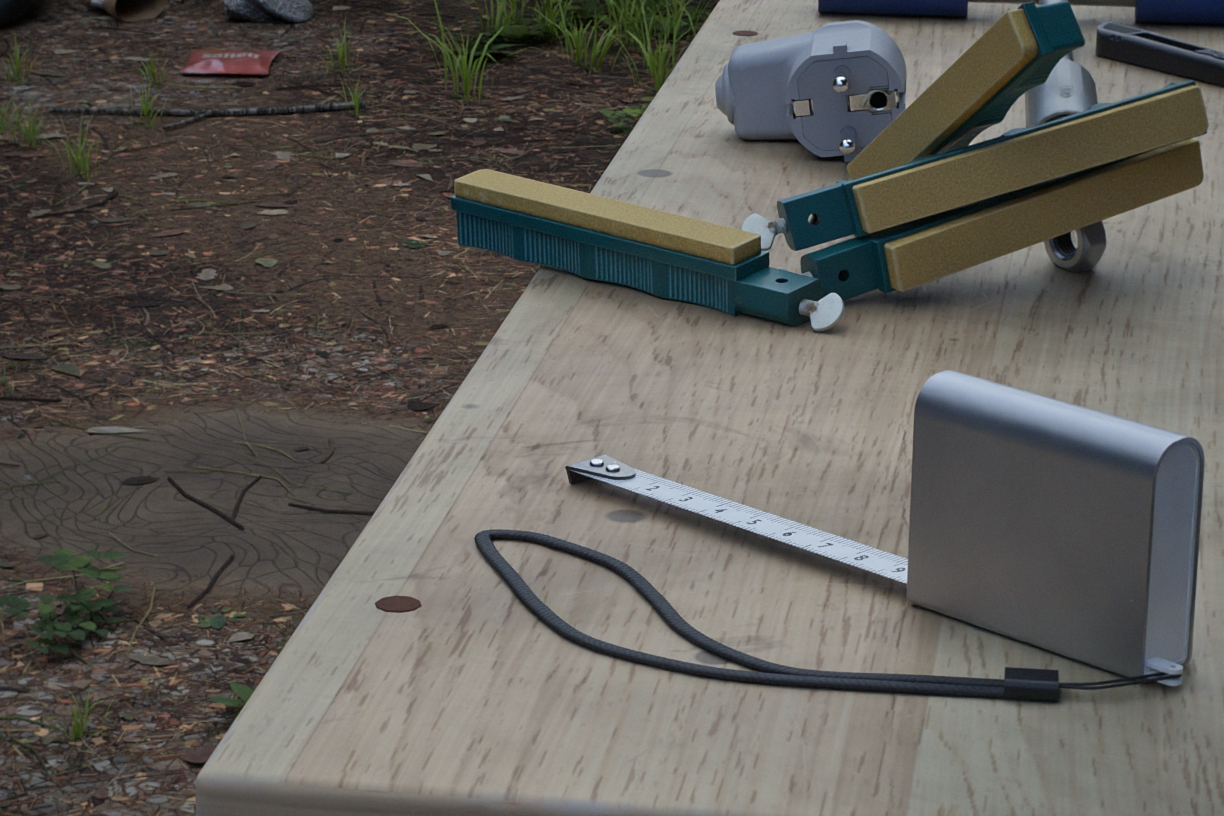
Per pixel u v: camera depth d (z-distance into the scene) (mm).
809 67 1075
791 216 929
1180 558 679
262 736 648
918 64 1222
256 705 662
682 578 731
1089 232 959
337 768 635
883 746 649
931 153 948
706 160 1083
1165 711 667
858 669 685
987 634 704
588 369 871
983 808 623
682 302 931
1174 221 1020
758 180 1060
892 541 755
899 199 925
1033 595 693
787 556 745
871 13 1301
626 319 914
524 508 771
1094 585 681
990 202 937
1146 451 668
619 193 1042
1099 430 677
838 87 1057
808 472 798
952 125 930
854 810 621
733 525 763
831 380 866
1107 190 946
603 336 899
